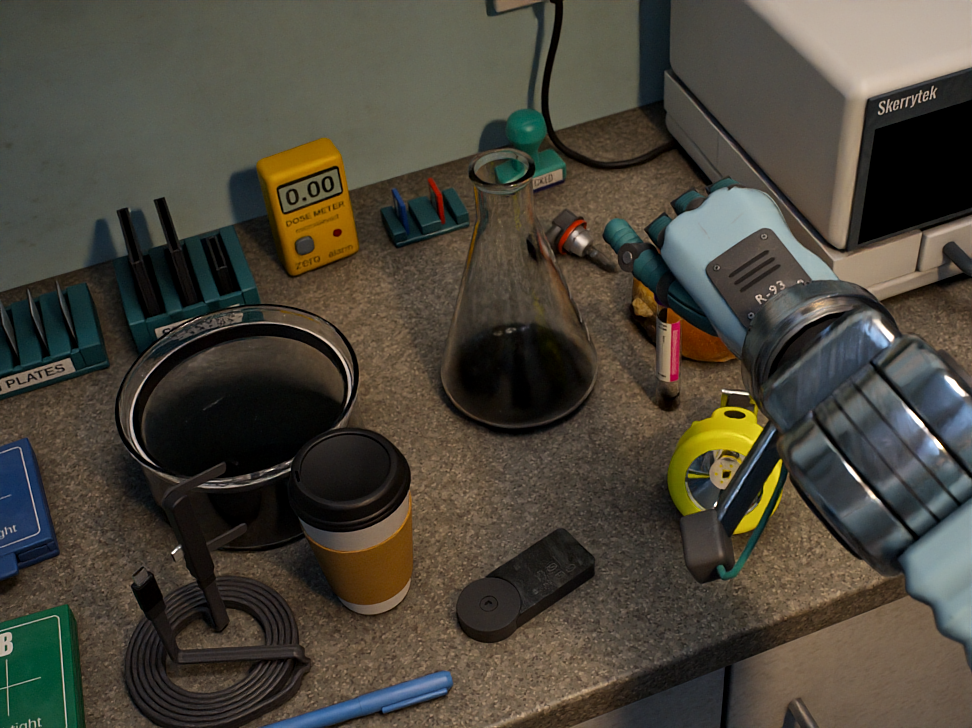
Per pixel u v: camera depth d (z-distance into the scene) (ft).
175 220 3.324
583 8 3.351
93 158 3.130
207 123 3.179
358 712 2.327
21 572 2.638
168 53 3.027
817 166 2.740
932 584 1.487
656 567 2.526
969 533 1.486
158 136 3.154
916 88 2.541
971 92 2.603
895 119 2.575
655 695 2.506
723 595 2.469
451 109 3.406
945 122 2.629
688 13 3.113
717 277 1.892
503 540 2.600
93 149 3.115
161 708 2.359
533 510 2.647
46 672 2.395
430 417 2.849
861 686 2.801
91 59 2.970
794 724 2.804
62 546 2.677
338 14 3.117
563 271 3.151
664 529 2.588
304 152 3.057
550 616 2.466
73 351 2.980
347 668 2.421
